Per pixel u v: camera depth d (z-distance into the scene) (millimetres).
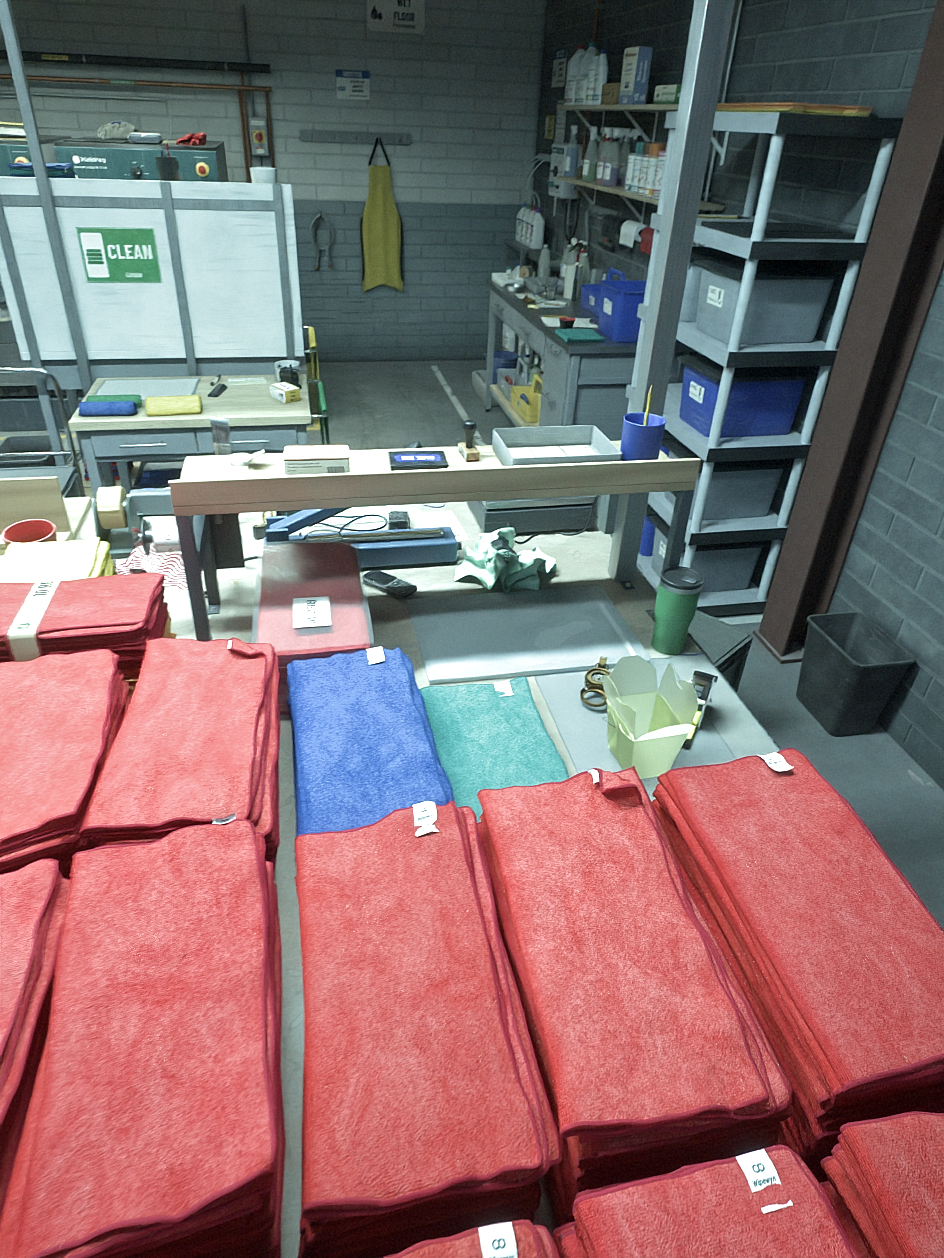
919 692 2690
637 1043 712
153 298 3387
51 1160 625
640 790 967
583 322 4290
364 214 6184
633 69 3880
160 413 3060
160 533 1520
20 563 1622
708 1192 630
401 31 5639
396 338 6778
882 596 2829
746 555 3461
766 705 2974
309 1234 649
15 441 3998
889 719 2842
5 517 1861
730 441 3101
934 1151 648
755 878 867
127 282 3332
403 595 1746
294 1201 783
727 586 3544
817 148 2979
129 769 1006
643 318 3490
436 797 1054
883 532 2798
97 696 1152
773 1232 607
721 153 3601
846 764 2713
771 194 2574
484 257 6570
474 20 5693
